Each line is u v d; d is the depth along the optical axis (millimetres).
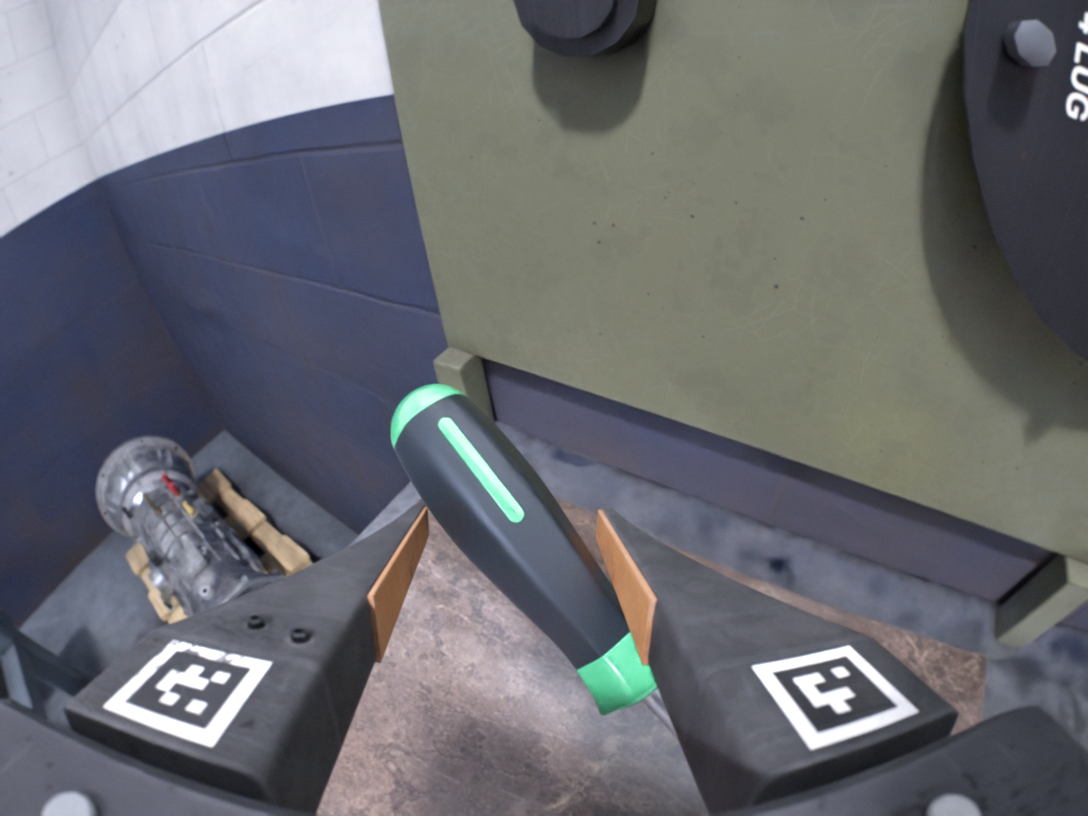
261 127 519
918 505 342
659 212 313
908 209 215
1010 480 253
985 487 271
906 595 369
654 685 105
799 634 65
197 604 928
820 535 432
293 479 1654
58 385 1276
